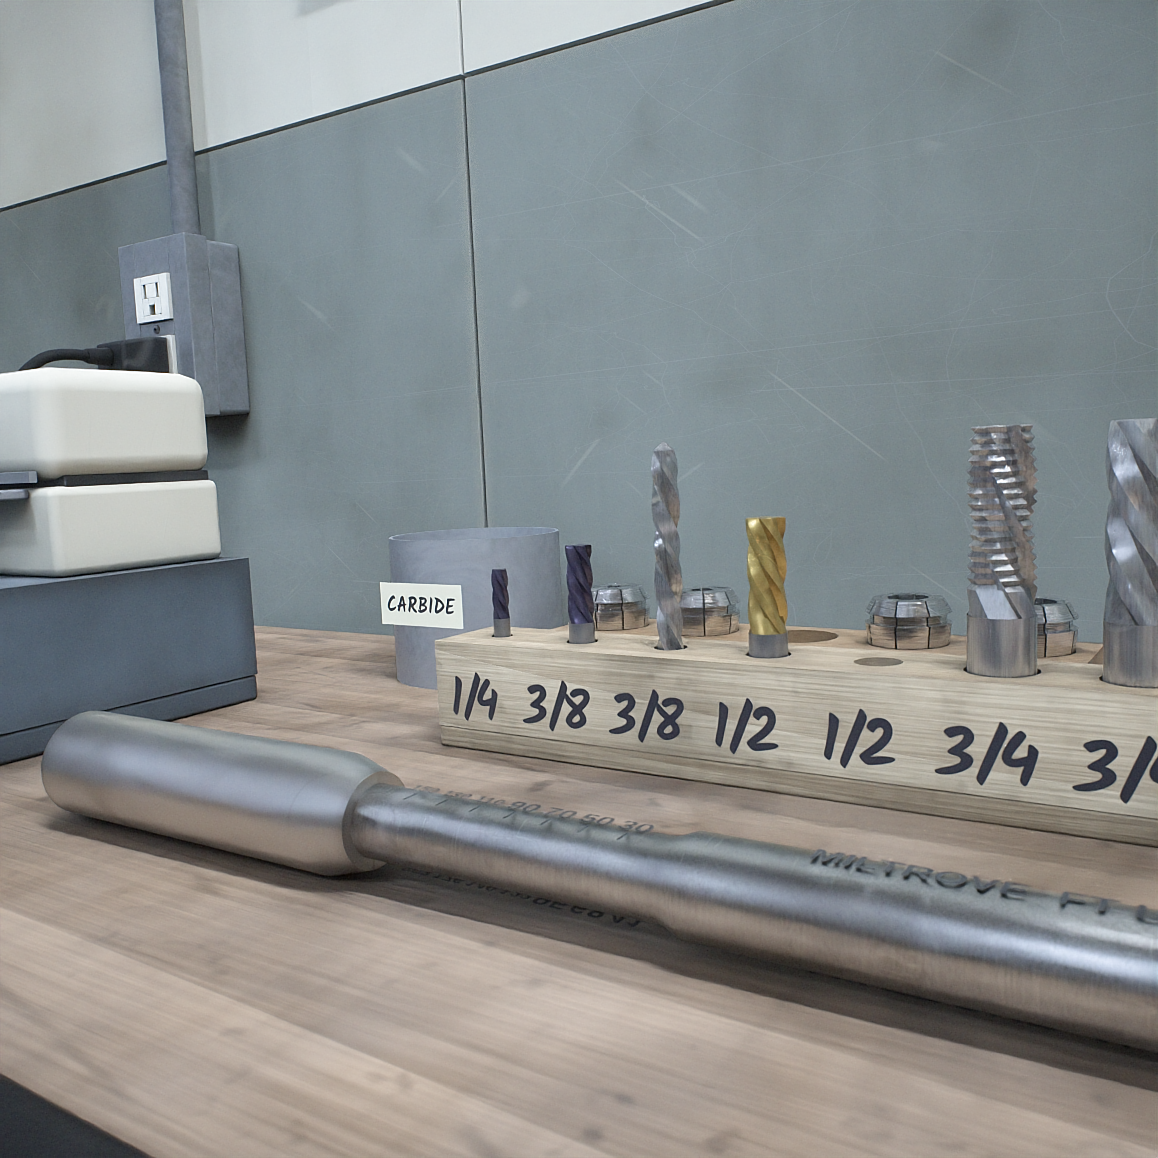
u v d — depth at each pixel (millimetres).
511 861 245
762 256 533
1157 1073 182
